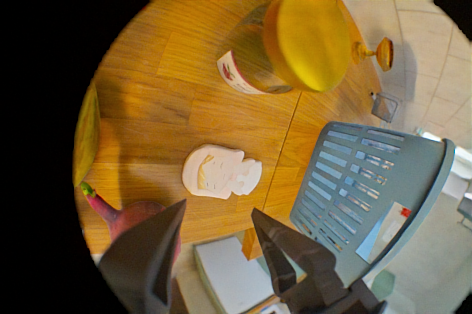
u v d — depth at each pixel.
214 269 0.992
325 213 0.235
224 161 0.139
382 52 0.164
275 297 0.934
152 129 0.082
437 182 0.106
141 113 0.070
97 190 0.052
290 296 0.065
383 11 0.120
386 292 1.373
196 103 0.102
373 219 0.170
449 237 1.191
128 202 0.080
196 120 0.108
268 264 0.088
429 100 0.301
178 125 0.098
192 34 0.067
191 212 0.140
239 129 0.145
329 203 0.230
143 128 0.076
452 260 1.054
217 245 1.266
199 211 0.148
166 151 0.099
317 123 0.236
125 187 0.075
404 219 1.772
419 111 0.410
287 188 0.258
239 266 1.137
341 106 0.266
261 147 0.177
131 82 0.053
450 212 1.248
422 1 0.058
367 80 0.304
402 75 0.278
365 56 0.210
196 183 0.125
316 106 0.214
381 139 0.171
